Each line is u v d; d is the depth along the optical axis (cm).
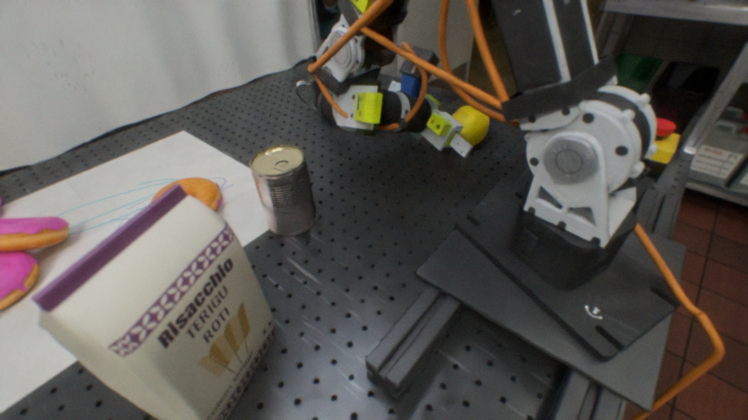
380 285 43.6
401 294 42.4
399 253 47.5
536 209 33.7
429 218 52.6
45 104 67.6
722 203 179.2
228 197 58.4
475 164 63.0
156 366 23.1
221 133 75.9
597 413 28.2
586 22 28.9
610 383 29.3
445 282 37.9
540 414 31.9
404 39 208.3
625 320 32.6
